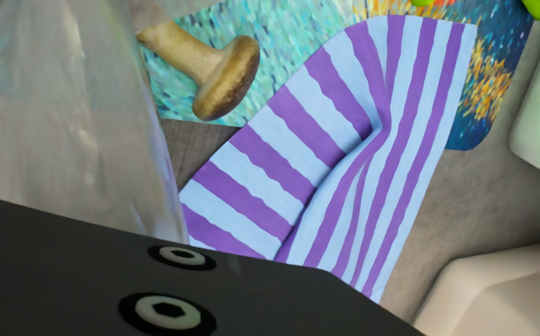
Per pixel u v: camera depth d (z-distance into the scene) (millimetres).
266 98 228
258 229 260
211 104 181
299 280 57
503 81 310
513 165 366
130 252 53
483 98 306
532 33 310
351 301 52
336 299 52
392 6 240
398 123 274
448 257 374
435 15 256
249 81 182
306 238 263
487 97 308
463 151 322
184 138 220
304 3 217
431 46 262
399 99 267
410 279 359
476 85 297
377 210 299
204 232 245
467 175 337
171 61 183
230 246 256
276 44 219
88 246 51
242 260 61
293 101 234
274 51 220
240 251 260
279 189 256
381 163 283
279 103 231
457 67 279
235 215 249
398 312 374
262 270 59
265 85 225
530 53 318
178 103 209
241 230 255
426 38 258
